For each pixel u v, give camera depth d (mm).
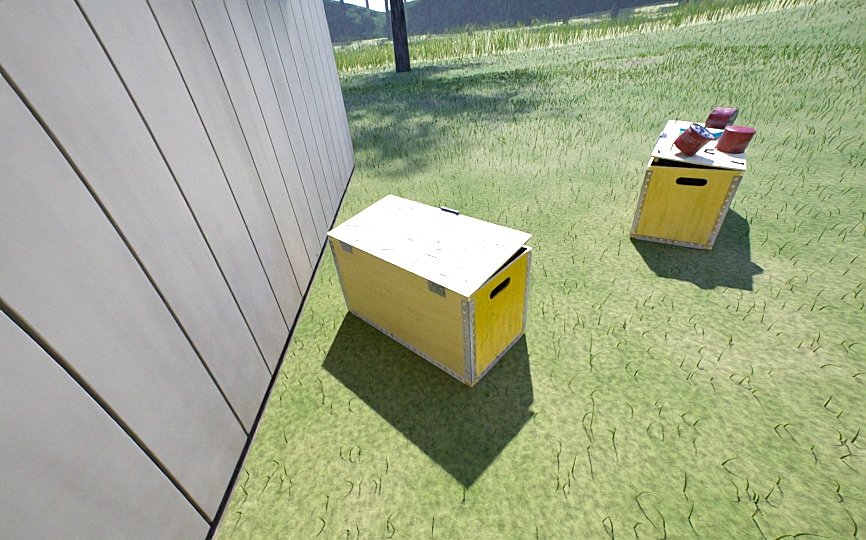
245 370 1003
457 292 920
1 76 523
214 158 966
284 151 1468
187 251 818
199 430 800
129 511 627
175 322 758
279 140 1429
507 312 1102
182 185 827
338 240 1230
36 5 585
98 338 594
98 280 604
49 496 518
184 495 758
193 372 797
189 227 833
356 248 1171
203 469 803
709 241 1569
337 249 1266
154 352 698
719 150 1550
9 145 515
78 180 594
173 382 737
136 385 653
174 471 723
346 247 1211
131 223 678
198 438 795
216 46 1051
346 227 1274
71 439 546
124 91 707
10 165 512
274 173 1343
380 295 1209
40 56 574
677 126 1841
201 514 802
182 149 843
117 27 718
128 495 626
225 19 1126
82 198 596
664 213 1602
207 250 889
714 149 1572
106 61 680
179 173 822
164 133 793
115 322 625
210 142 964
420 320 1109
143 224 705
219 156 990
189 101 893
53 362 530
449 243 1092
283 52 1596
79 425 557
